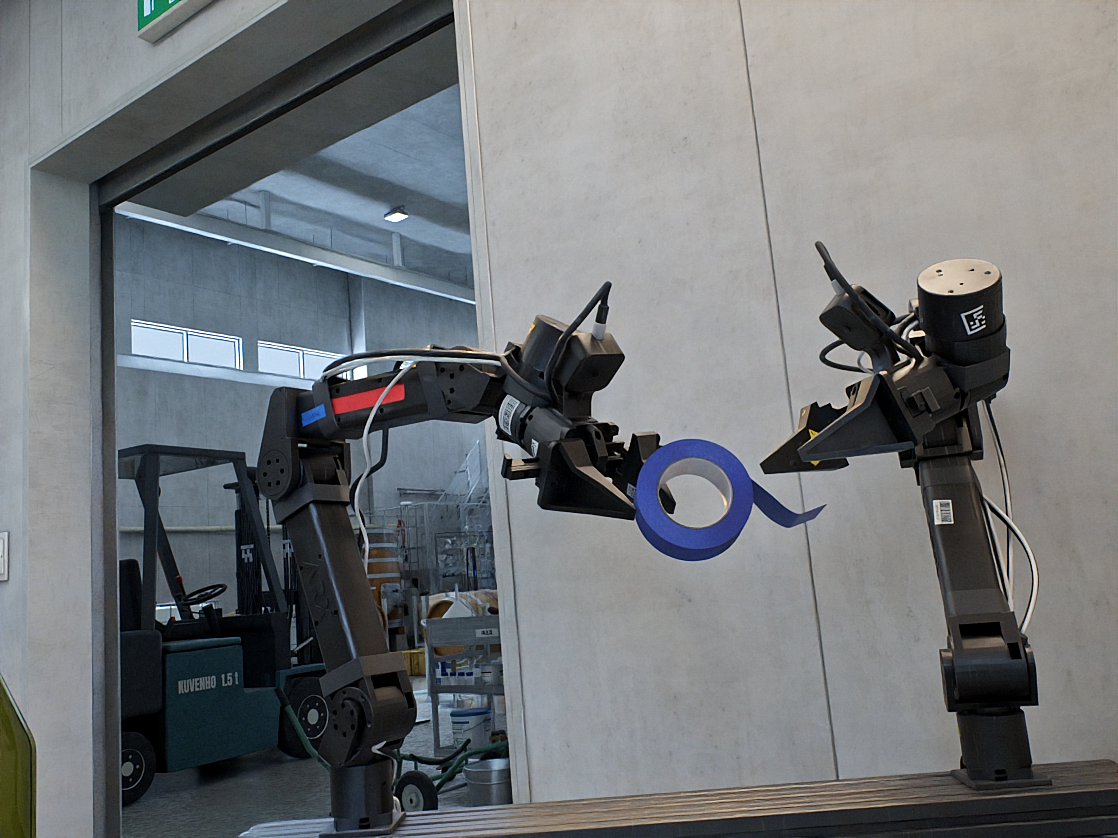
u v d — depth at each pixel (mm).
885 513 1193
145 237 17055
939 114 1194
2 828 2433
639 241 1441
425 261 20846
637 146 1457
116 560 2645
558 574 1479
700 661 1325
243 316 18414
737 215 1348
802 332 1277
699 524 1343
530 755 1482
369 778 955
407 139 15191
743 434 1315
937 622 1146
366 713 946
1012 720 926
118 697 2584
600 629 1426
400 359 906
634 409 1422
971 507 1016
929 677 1146
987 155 1156
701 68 1402
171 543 16165
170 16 2214
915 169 1206
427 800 4432
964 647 930
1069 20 1115
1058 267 1100
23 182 2659
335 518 1038
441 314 22446
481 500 21530
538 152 1572
